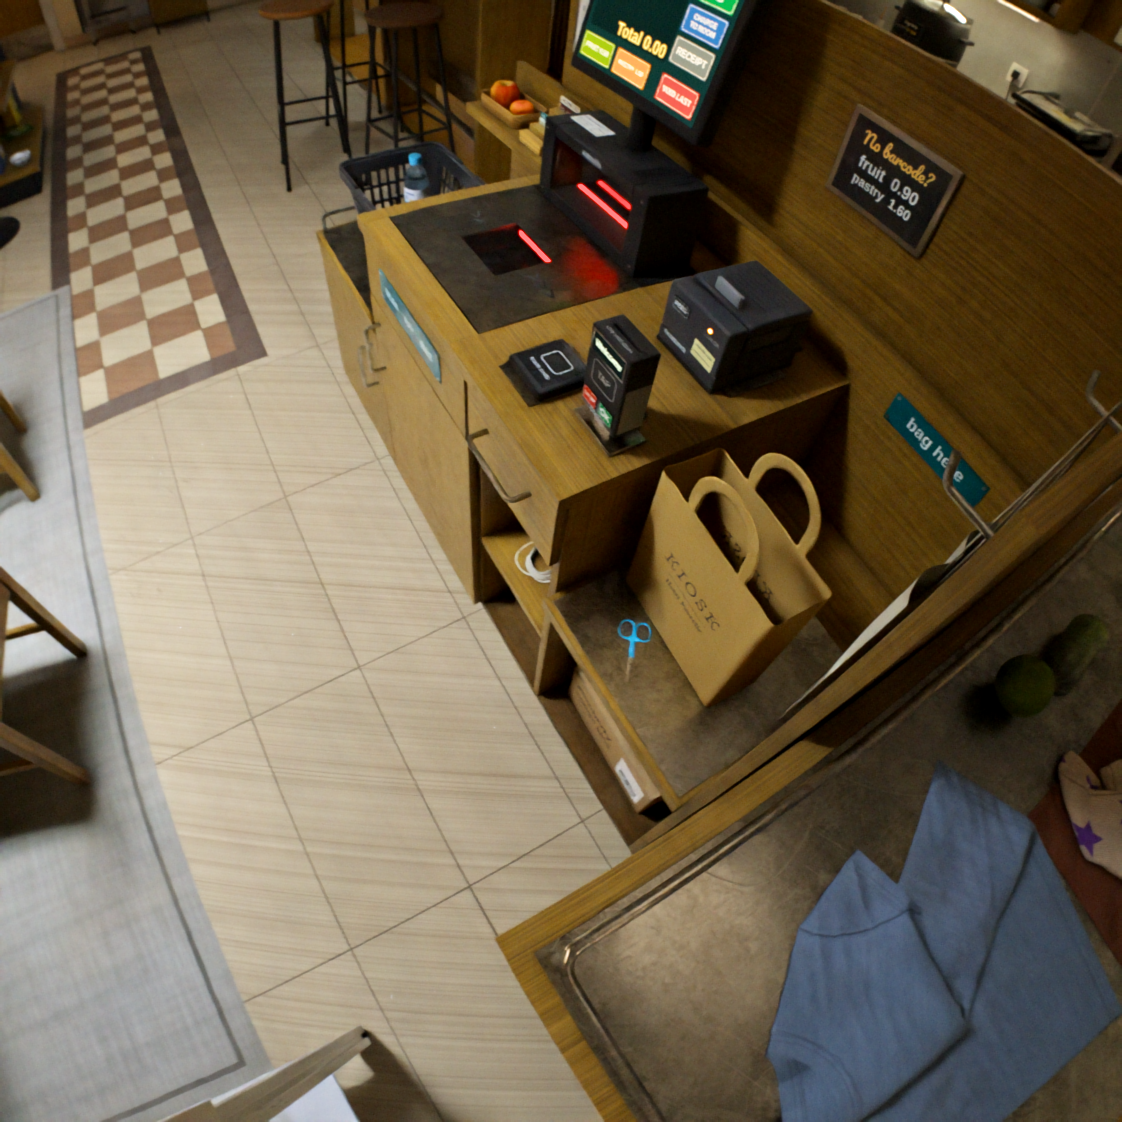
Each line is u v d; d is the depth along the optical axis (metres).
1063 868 0.599
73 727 1.472
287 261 2.485
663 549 0.994
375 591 1.787
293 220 2.647
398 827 1.488
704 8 0.823
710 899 0.561
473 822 1.517
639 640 1.105
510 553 1.405
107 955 1.225
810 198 1.007
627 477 0.938
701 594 0.939
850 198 0.931
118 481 1.865
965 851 0.600
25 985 1.146
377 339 1.459
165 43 3.950
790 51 0.883
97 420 1.977
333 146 3.039
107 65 3.713
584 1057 0.485
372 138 3.110
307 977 1.290
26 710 1.469
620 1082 0.475
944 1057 0.496
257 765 1.512
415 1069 1.224
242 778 1.490
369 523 1.893
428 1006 1.296
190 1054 1.155
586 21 1.017
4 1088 1.017
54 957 1.194
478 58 2.281
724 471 0.959
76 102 3.344
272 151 2.983
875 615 1.192
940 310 0.897
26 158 2.562
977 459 0.928
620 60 0.989
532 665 1.605
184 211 2.647
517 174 1.747
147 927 1.275
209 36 4.021
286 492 1.915
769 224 1.113
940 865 0.591
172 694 1.566
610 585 1.156
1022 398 0.839
